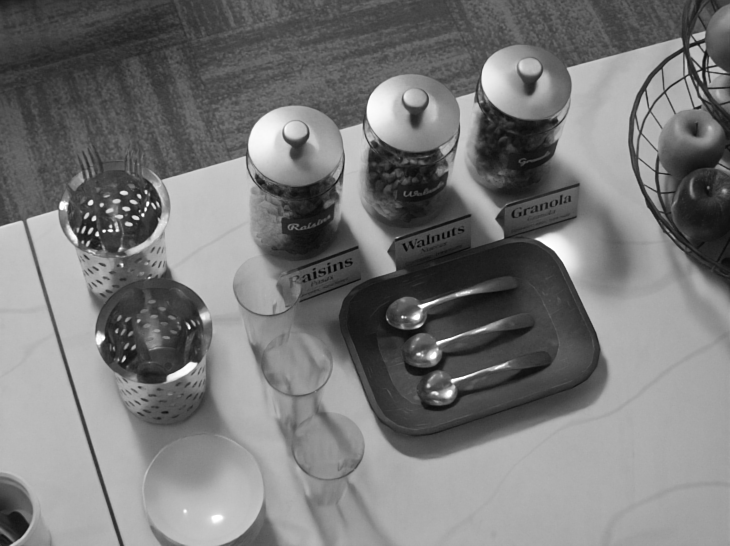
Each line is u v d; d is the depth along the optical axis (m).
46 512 1.537
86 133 2.767
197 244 1.694
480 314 1.668
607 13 2.963
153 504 1.471
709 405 1.635
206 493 1.501
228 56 2.864
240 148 2.769
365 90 2.844
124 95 2.810
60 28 2.876
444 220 1.726
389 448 1.593
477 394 1.621
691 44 1.747
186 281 1.672
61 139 2.758
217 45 2.875
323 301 1.669
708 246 1.729
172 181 1.731
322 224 1.635
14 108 2.785
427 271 1.672
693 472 1.597
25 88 2.807
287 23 2.908
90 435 1.581
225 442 1.501
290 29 2.901
